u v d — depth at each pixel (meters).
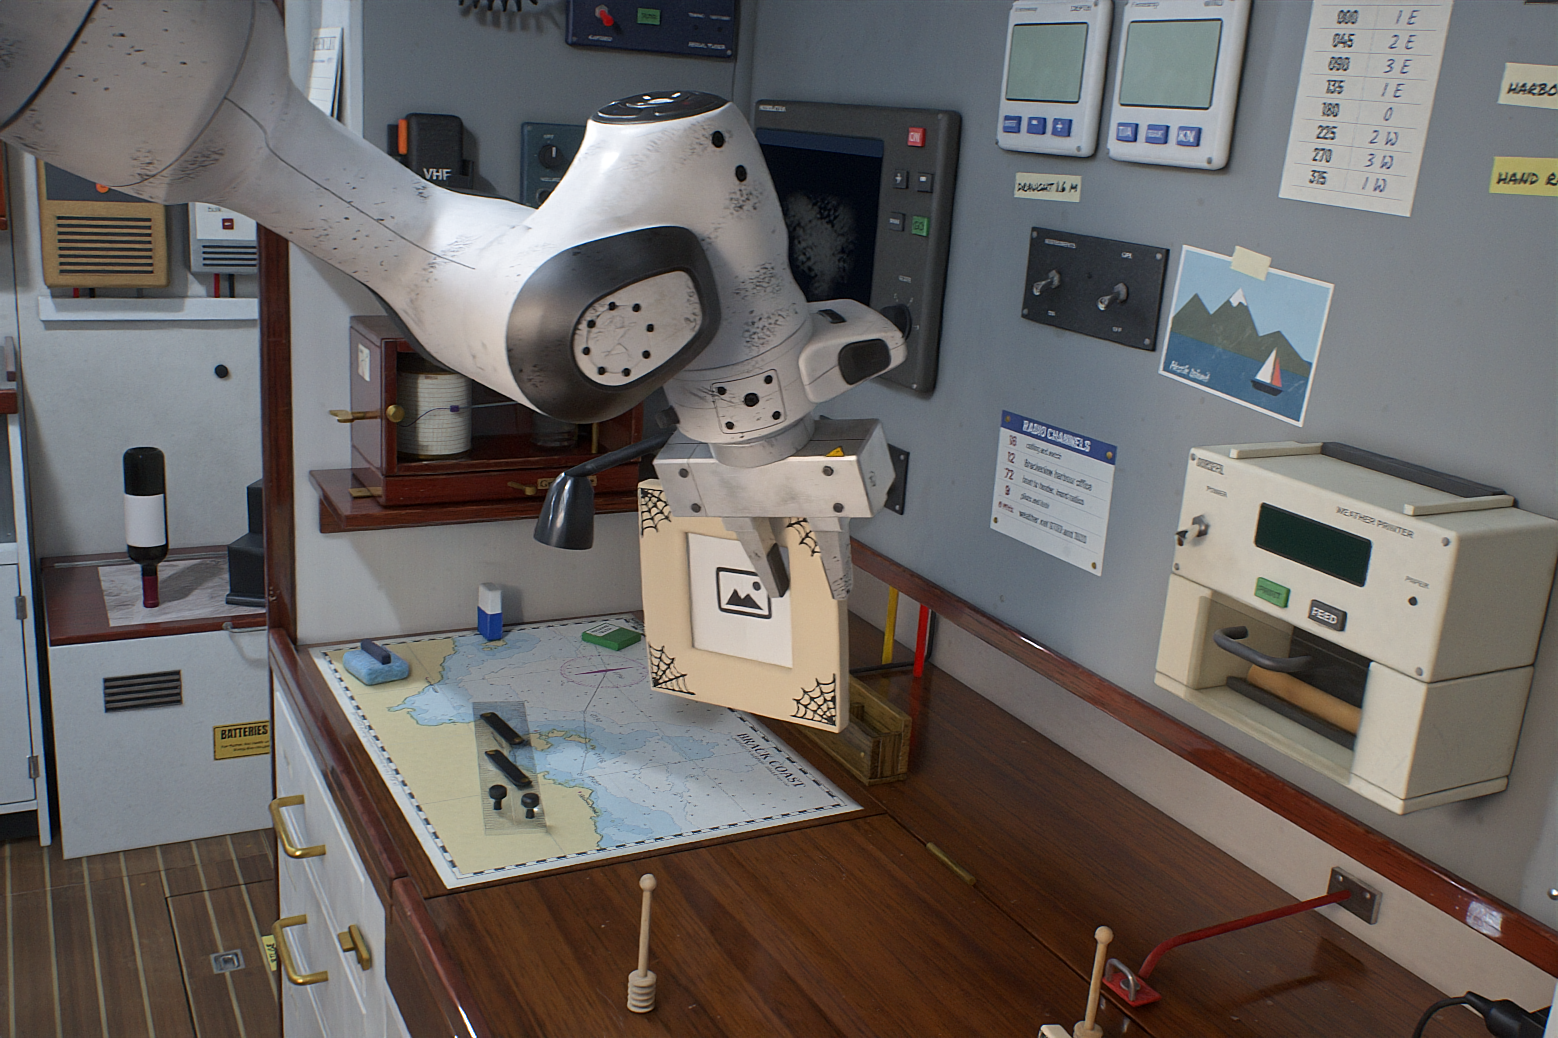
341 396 1.697
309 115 0.680
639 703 1.648
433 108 1.462
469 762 1.474
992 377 1.251
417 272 0.744
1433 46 0.846
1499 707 0.810
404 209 0.734
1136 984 1.133
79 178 2.787
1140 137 1.047
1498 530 0.768
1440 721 0.788
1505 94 0.808
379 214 0.725
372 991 1.328
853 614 1.993
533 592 1.880
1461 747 0.803
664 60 1.558
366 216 0.720
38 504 3.015
